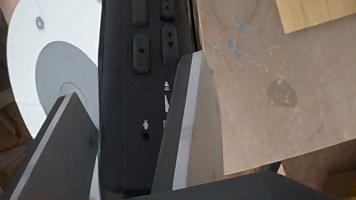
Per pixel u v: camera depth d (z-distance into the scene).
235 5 0.445
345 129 0.422
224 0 0.450
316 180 1.137
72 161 0.119
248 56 0.459
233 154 0.523
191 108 0.091
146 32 0.137
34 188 0.098
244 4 0.438
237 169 0.528
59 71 0.551
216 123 0.112
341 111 0.417
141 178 0.109
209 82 0.114
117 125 0.117
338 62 0.400
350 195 0.961
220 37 0.471
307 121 0.446
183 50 0.135
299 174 1.164
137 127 0.117
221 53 0.478
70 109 0.124
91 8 0.466
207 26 0.475
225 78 0.488
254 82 0.467
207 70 0.115
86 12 0.473
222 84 0.494
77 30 0.495
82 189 0.121
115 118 0.118
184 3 0.149
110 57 0.131
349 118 0.414
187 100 0.095
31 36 0.551
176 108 0.094
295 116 0.452
